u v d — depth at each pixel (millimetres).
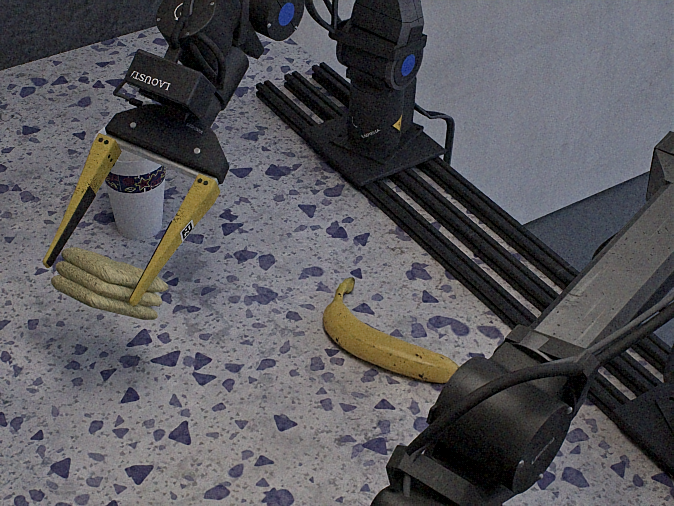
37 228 1342
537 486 1089
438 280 1300
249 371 1185
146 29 1685
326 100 1526
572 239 2580
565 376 643
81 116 1514
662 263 699
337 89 1554
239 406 1149
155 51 1640
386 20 1333
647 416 1124
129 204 1292
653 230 717
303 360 1200
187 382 1171
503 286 1297
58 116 1512
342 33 1346
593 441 1133
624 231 720
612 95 2511
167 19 1076
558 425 636
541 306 1262
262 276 1294
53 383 1163
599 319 674
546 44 2290
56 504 1053
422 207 1394
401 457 616
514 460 615
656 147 766
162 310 1247
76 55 1625
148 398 1153
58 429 1119
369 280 1296
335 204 1396
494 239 1327
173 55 1067
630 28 2413
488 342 1229
